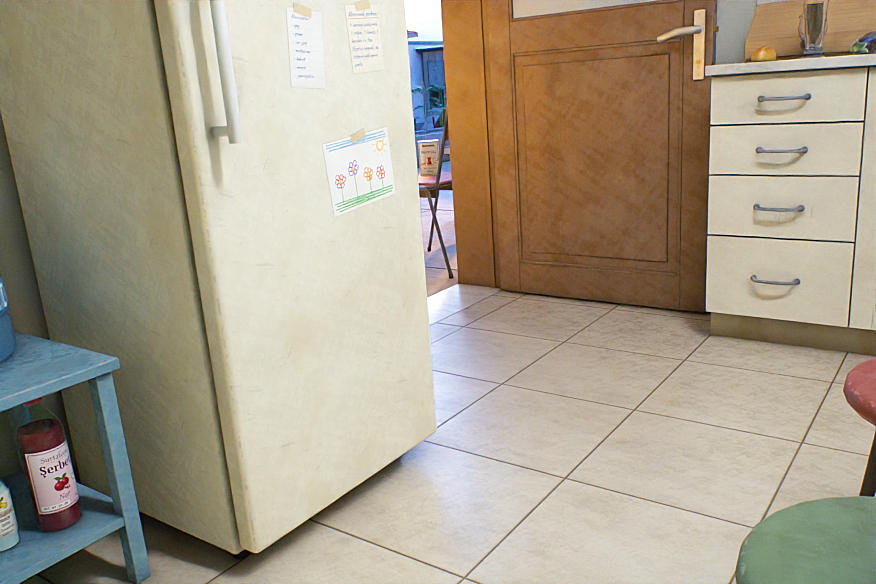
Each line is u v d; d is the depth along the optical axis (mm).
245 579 1474
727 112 2348
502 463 1851
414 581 1432
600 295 3075
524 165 3133
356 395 1627
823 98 2187
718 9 2822
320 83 1448
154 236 1363
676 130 2737
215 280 1299
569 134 2976
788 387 2165
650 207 2862
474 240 3422
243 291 1347
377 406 1689
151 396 1509
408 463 1883
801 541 704
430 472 1832
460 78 3249
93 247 1492
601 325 2812
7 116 1556
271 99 1355
